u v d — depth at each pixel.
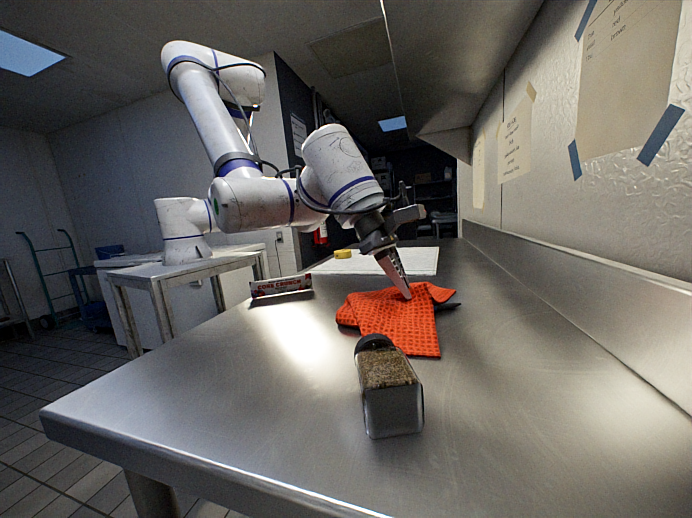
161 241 2.791
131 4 1.444
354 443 0.190
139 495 0.296
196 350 0.358
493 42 0.501
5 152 2.743
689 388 0.184
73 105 2.468
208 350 0.355
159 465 0.203
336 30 1.802
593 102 0.304
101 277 2.041
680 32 0.205
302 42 1.892
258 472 0.175
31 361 2.153
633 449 0.166
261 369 0.297
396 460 0.174
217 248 2.117
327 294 0.555
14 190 2.794
